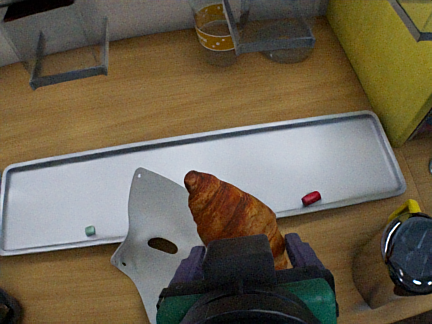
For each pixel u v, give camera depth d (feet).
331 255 1.391
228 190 0.875
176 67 1.883
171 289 0.580
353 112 1.649
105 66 0.739
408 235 1.044
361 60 1.729
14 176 1.596
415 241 1.033
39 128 1.736
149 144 1.603
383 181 1.518
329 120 1.650
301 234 1.438
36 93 1.850
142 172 1.344
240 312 0.363
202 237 0.902
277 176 1.549
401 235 1.045
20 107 1.810
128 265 1.390
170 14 1.906
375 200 1.492
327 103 1.741
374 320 1.259
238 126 1.692
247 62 1.883
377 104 1.656
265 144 1.626
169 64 1.896
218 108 1.745
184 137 1.612
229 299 0.395
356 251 1.393
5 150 1.683
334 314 0.467
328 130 1.651
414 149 1.678
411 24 0.783
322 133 1.644
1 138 1.720
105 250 1.433
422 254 1.011
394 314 1.263
